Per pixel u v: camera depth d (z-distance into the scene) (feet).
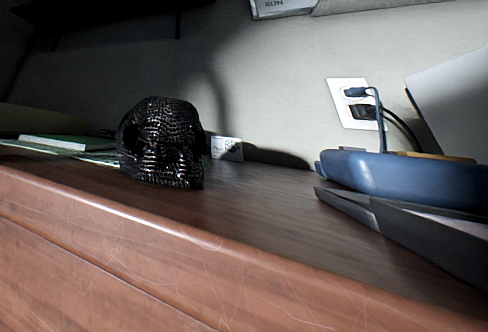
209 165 0.830
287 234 0.260
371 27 1.494
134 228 0.265
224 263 0.214
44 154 0.628
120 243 0.264
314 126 1.354
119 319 0.260
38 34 3.591
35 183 0.366
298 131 1.377
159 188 0.403
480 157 0.797
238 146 1.252
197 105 1.759
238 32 1.937
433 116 0.967
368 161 0.556
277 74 1.609
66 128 1.508
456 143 0.878
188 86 1.882
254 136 1.470
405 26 1.410
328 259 0.211
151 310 0.251
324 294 0.179
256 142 1.447
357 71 1.401
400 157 0.540
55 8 2.752
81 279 0.299
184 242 0.237
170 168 0.432
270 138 1.424
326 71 1.478
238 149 1.244
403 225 0.258
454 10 1.341
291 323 0.179
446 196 0.468
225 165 0.941
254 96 1.601
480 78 0.774
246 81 1.683
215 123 1.625
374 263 0.214
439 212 0.289
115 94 2.200
